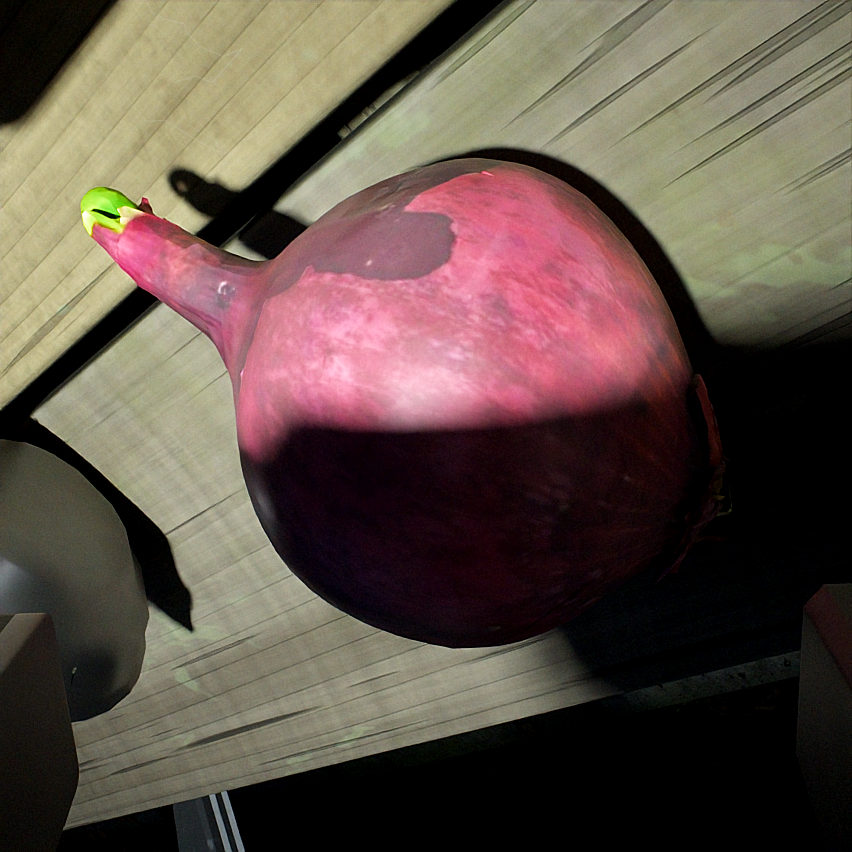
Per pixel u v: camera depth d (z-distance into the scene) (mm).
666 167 209
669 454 189
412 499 176
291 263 194
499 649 309
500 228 183
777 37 187
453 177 192
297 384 181
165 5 238
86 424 336
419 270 178
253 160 251
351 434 176
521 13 205
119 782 468
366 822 2309
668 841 1893
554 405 176
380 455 176
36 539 308
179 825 579
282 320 187
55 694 135
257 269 211
